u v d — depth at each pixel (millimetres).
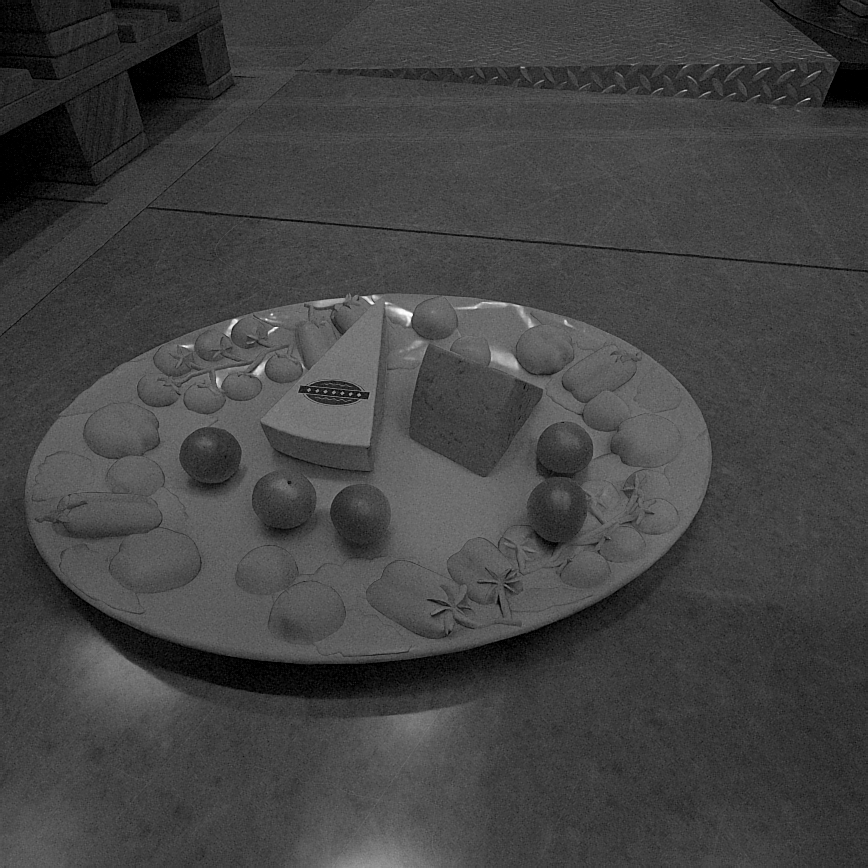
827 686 341
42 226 708
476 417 412
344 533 367
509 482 429
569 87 1154
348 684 334
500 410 402
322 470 432
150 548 352
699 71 1108
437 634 315
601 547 367
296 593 325
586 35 1303
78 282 623
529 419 476
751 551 405
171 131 943
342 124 986
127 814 288
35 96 674
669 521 371
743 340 580
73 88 729
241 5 1648
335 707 325
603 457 446
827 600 380
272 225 725
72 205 749
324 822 287
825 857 283
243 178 822
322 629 317
